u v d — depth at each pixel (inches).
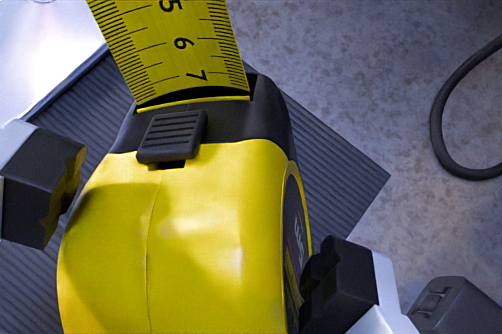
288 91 11.62
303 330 3.85
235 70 4.45
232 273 3.27
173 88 4.83
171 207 3.56
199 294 3.30
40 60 10.60
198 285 3.30
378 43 12.24
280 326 3.44
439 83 12.17
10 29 10.69
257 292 3.29
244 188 3.58
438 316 9.26
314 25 12.15
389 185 11.34
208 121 4.31
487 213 11.45
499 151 11.89
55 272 9.89
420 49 12.34
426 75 12.18
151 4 4.18
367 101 11.80
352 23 12.30
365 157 11.32
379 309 3.48
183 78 4.75
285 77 11.70
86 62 10.74
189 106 4.53
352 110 11.70
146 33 4.37
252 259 3.31
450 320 9.12
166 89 4.83
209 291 3.29
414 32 12.45
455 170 11.29
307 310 3.88
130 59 4.50
